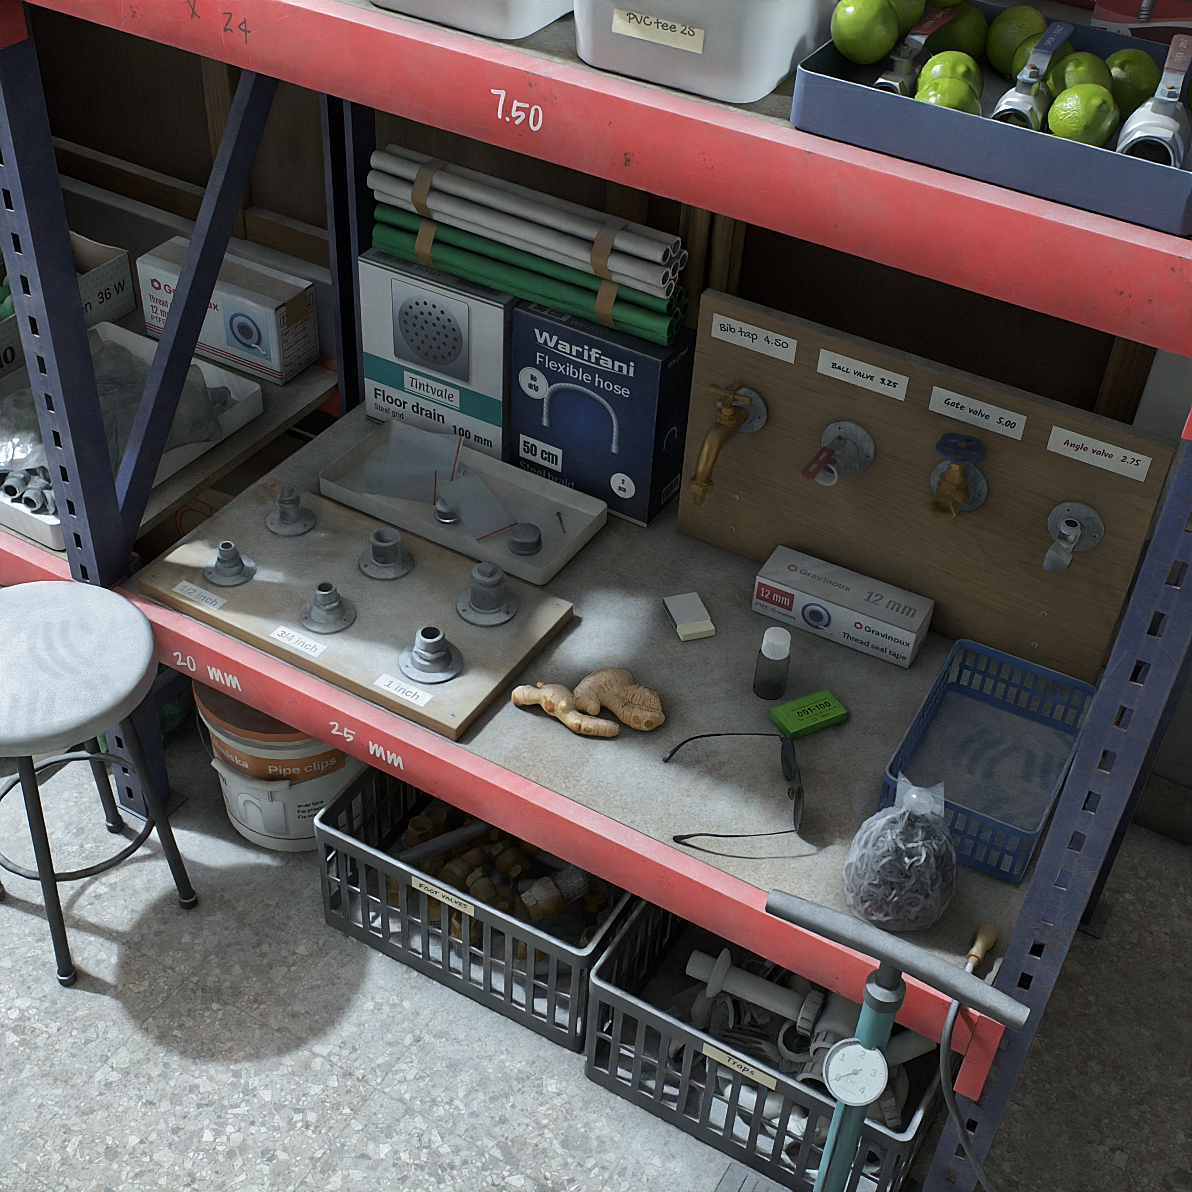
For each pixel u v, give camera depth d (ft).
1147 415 6.431
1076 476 5.751
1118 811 4.322
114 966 6.669
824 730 6.018
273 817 7.031
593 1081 6.353
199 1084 6.264
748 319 6.110
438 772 5.858
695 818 5.642
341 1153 6.068
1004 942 5.289
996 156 3.558
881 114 3.644
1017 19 3.952
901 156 3.676
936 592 6.368
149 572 6.412
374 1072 6.345
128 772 7.129
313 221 8.506
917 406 5.934
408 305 6.929
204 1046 6.397
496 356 6.838
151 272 7.642
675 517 6.997
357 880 7.050
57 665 5.907
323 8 4.226
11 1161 5.974
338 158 6.997
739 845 5.556
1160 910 7.192
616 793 5.715
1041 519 5.927
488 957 6.379
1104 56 4.020
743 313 6.107
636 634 6.385
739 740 5.953
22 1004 6.504
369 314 7.077
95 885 6.991
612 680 6.007
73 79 8.855
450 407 7.148
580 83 3.928
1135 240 3.428
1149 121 3.535
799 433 6.284
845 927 4.736
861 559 6.473
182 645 6.284
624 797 5.702
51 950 6.715
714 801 5.709
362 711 5.967
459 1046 6.458
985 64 4.145
